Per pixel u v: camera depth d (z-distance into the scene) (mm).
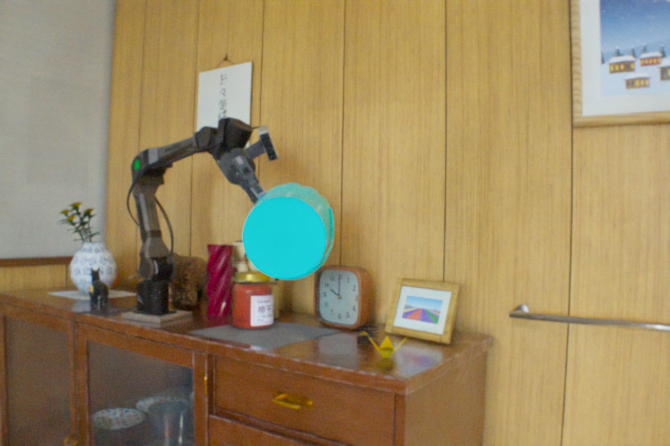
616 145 1194
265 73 1780
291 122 1716
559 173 1266
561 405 1254
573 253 1247
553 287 1272
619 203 1190
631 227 1175
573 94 1226
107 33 2250
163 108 2067
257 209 1092
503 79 1343
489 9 1361
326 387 1077
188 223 1977
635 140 1171
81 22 2146
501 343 1340
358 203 1578
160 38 2089
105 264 1849
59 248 2101
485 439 1357
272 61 1764
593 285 1220
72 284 2150
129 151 2185
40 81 2015
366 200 1563
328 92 1639
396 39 1512
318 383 1088
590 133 1226
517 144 1323
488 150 1365
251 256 1110
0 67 1885
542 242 1288
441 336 1241
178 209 2009
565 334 1254
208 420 1242
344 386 1053
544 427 1275
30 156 1994
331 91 1633
